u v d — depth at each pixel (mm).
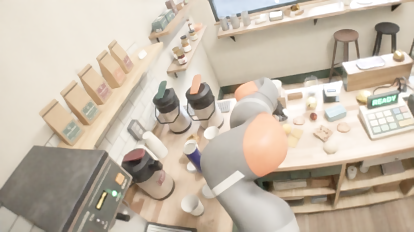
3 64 606
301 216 1468
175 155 1294
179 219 925
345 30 2173
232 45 2683
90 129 791
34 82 724
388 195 1226
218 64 2887
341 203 1341
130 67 1157
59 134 692
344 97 1225
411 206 1150
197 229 859
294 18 2097
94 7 1112
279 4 2324
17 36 671
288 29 2436
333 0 2136
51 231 325
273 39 2544
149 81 1528
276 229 367
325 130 1070
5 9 624
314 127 1134
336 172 1010
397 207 1199
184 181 1112
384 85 1170
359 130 1003
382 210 1239
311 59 2614
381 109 986
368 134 961
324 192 1207
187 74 2157
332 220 1347
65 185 432
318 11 2065
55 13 860
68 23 930
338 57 2529
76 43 966
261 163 425
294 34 2459
